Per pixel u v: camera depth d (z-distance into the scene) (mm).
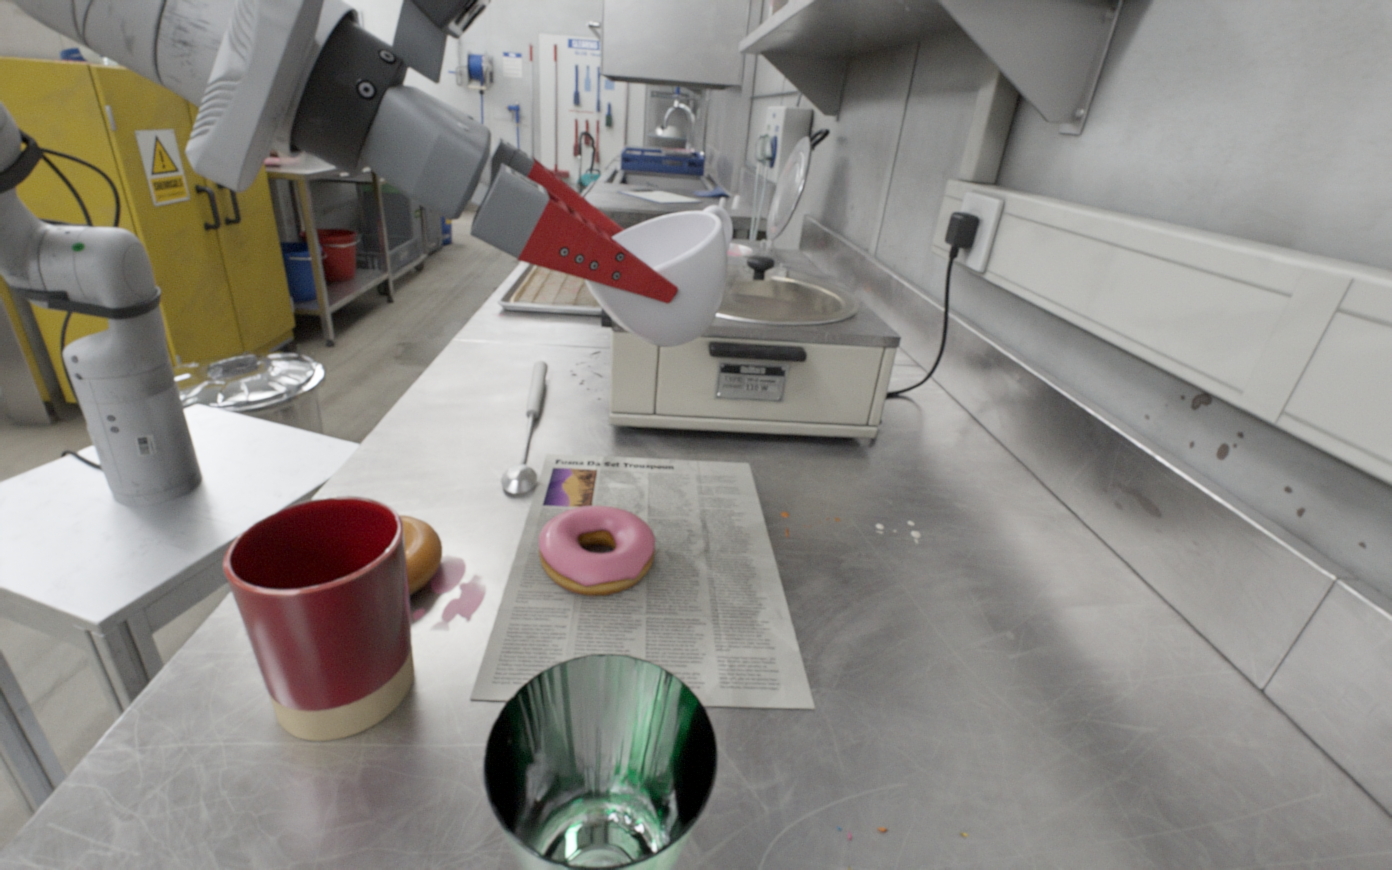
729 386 667
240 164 239
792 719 380
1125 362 581
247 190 2659
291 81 250
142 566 679
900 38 1077
